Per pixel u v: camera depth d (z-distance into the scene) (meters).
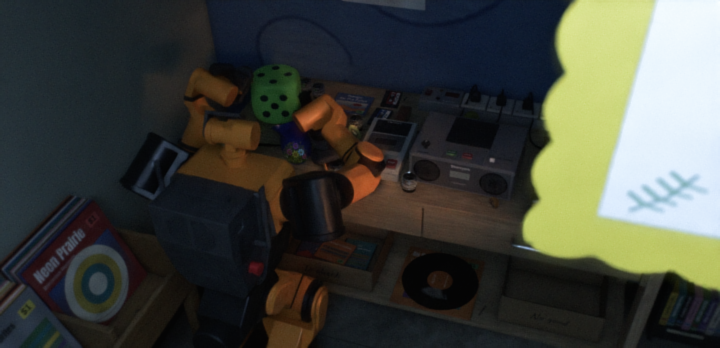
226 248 1.429
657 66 0.356
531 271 2.642
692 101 0.362
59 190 1.953
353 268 2.535
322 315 2.124
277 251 1.636
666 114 0.372
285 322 2.139
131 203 2.311
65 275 1.862
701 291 2.450
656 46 0.350
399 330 2.694
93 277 1.945
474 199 2.012
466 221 2.034
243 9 2.493
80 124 1.986
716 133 0.369
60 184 1.952
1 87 1.679
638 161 0.396
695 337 2.539
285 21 2.467
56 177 1.930
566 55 0.369
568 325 2.370
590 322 2.324
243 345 2.436
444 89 2.405
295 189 1.512
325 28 2.431
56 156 1.914
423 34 2.319
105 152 2.122
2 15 1.641
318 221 1.471
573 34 0.360
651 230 0.425
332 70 2.539
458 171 1.989
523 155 2.104
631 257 0.444
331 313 2.771
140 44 2.190
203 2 2.511
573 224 0.442
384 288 2.608
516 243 2.025
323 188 1.463
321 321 2.128
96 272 1.956
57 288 1.836
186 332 2.716
